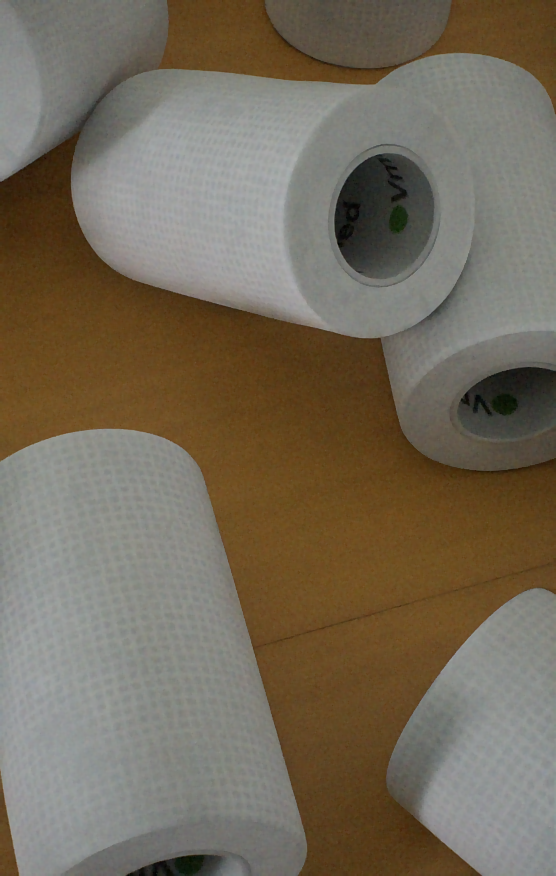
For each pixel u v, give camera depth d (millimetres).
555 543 372
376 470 380
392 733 344
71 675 298
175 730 291
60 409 383
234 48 452
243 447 380
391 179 353
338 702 347
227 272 348
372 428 386
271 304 346
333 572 364
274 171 330
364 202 362
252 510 371
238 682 304
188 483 329
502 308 349
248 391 389
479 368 354
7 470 323
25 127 358
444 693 303
